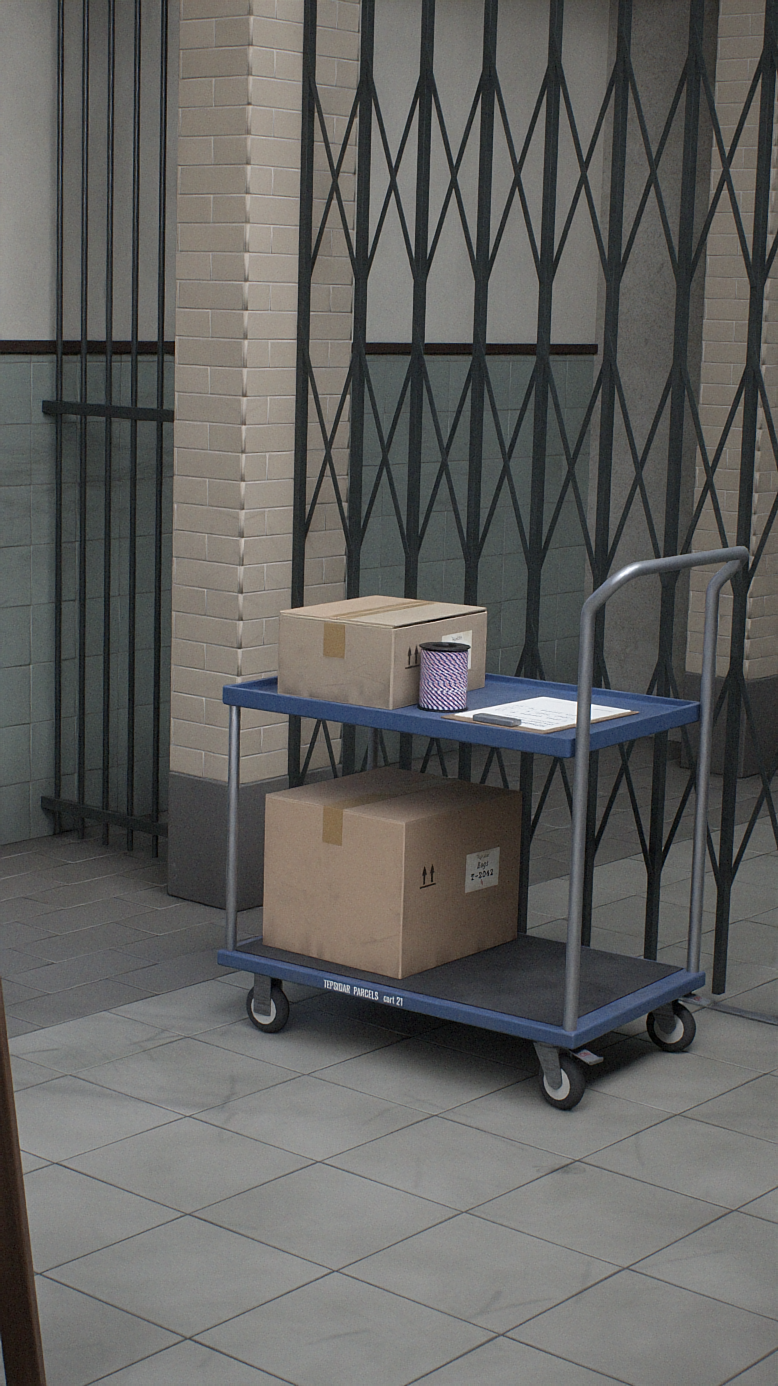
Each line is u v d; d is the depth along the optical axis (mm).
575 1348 3136
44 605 5875
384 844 4245
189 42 5086
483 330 4878
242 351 5090
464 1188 3690
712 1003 4358
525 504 7406
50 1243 3431
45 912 5253
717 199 4490
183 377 5214
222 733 5261
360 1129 3938
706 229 4514
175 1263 3374
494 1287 3322
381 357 6762
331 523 5380
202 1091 4104
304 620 4306
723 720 6992
